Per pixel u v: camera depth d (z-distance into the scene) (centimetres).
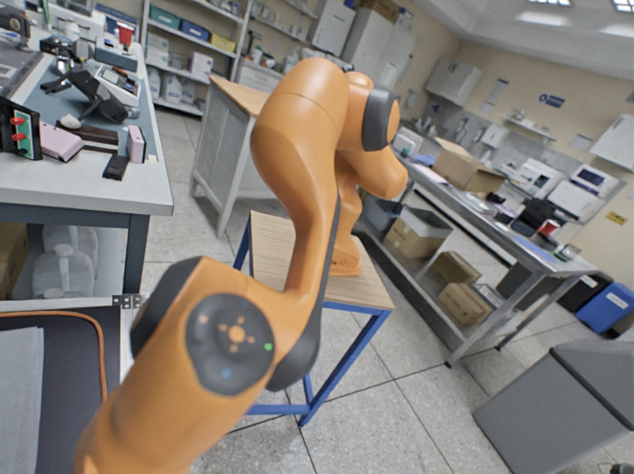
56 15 141.2
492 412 163.8
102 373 57.2
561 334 309.5
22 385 50.5
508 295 316.4
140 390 18.9
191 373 17.8
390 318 217.9
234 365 19.0
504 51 477.4
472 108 515.7
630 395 120.7
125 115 89.6
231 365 18.9
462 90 504.0
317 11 403.3
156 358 18.8
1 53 94.9
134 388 19.4
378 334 199.0
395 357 188.1
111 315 67.8
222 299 21.6
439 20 488.2
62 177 61.4
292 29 395.1
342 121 40.6
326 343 175.0
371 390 161.0
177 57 360.6
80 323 63.8
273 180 37.6
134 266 76.9
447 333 231.0
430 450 146.4
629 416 120.4
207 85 410.3
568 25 353.6
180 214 218.7
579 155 394.9
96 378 56.8
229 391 18.7
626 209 356.7
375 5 394.8
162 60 336.2
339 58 441.5
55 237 115.3
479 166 261.5
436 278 244.0
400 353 192.7
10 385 49.9
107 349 61.7
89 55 110.9
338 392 152.1
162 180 75.3
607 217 369.7
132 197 65.1
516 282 311.7
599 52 348.1
